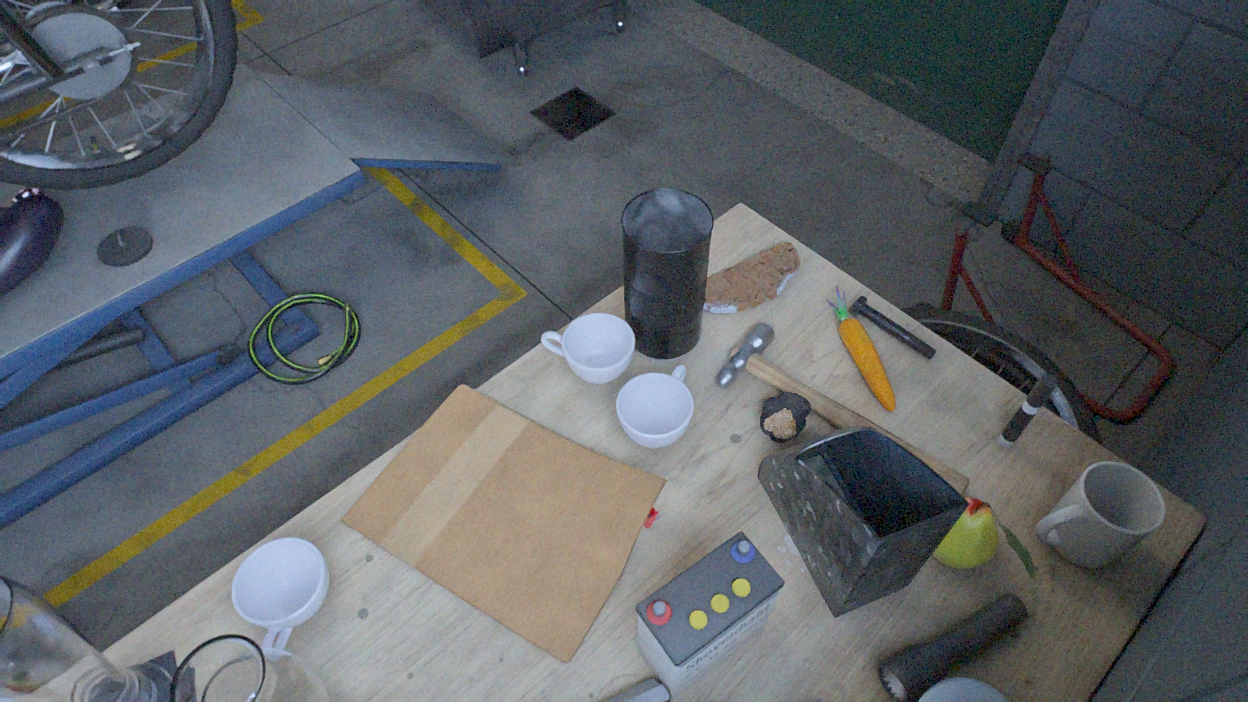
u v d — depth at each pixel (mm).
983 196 2414
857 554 703
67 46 1517
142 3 3152
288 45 2982
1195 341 2158
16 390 1714
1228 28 1721
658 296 897
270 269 2299
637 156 2609
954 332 1877
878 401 964
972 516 786
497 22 2601
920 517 756
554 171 2562
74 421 1829
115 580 1743
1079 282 2226
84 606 1708
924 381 982
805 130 2695
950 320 1878
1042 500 886
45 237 1646
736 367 969
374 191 2501
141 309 2206
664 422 936
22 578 1744
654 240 961
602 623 801
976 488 894
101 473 1900
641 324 950
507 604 808
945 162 2599
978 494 890
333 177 1871
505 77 2867
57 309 1624
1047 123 2141
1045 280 2289
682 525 865
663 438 866
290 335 2097
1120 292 2265
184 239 1746
